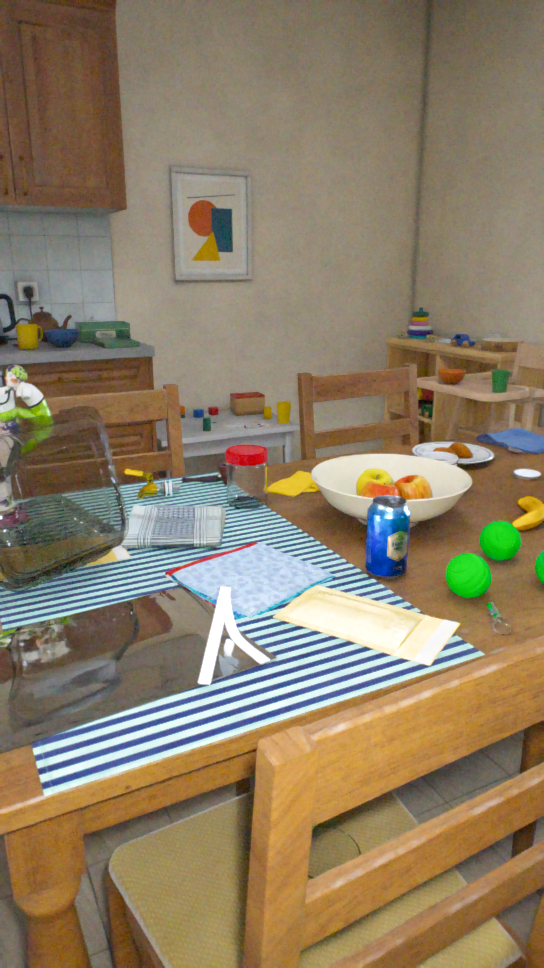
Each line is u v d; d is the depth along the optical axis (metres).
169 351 3.514
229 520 1.319
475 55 3.419
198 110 3.265
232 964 0.790
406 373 2.091
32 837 0.697
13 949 1.290
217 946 0.811
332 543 1.211
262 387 3.808
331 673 0.824
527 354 2.959
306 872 0.472
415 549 1.185
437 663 0.844
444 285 3.842
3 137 2.649
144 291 3.376
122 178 2.882
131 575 1.086
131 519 1.249
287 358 3.831
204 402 3.676
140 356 2.823
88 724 0.733
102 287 3.275
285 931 0.485
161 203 3.302
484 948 0.808
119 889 0.902
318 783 0.464
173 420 1.749
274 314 3.724
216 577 1.058
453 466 1.351
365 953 0.601
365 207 3.800
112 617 0.953
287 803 0.434
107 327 3.002
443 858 0.589
